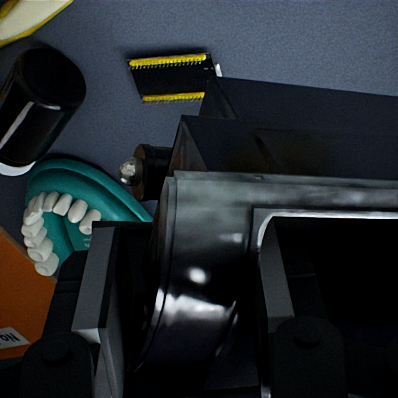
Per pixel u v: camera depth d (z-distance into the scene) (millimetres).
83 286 127
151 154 153
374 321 176
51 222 479
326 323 111
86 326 117
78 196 442
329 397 97
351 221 195
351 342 114
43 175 453
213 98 157
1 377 113
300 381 100
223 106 150
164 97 382
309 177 128
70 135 440
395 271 189
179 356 134
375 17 316
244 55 353
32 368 107
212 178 119
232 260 122
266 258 130
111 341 121
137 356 131
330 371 102
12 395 109
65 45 385
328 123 151
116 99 404
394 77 336
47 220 475
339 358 104
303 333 107
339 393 98
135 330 165
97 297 124
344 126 152
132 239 181
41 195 447
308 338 106
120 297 136
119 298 135
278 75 356
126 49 374
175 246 117
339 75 345
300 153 135
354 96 169
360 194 130
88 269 132
